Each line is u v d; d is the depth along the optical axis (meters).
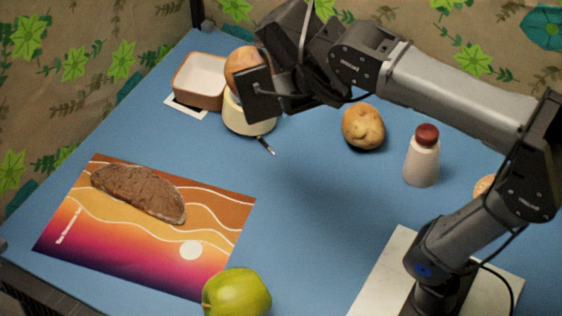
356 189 1.425
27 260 1.334
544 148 0.891
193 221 1.382
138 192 1.404
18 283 1.311
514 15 1.296
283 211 1.395
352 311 1.263
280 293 1.294
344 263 1.329
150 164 1.461
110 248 1.348
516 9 1.287
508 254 1.340
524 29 1.303
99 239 1.359
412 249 1.166
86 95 1.453
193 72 1.597
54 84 1.363
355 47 0.973
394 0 1.398
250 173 1.448
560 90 1.346
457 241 1.096
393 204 1.404
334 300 1.286
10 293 1.345
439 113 0.959
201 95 1.506
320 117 1.532
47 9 1.281
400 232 1.356
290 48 1.023
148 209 1.381
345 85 1.028
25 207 1.402
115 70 1.503
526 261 1.332
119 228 1.373
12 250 1.347
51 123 1.395
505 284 1.212
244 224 1.378
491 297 1.278
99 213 1.393
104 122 1.525
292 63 1.036
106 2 1.405
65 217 1.388
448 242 1.108
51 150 1.423
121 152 1.479
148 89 1.579
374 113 1.447
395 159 1.467
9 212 1.385
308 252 1.343
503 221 1.019
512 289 1.287
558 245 1.351
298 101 1.162
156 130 1.512
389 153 1.476
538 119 0.917
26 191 1.404
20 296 1.331
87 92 1.452
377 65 0.971
